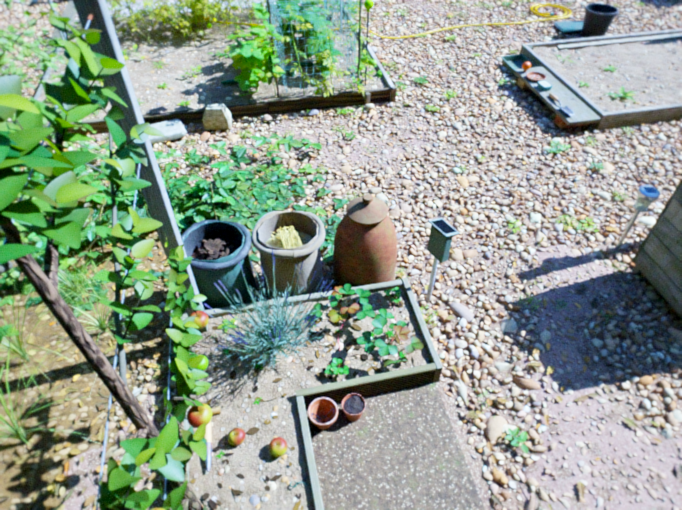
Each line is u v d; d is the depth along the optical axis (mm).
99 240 2565
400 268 2476
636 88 3600
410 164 3105
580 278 2404
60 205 650
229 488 1638
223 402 1860
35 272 609
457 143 3250
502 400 1940
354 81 3549
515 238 2610
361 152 3163
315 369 1955
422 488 1715
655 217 2745
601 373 2048
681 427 1887
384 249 2148
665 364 2081
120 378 822
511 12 4934
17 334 1870
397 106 3599
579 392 1974
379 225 2108
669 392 1968
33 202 603
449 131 3347
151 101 3484
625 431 1860
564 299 2312
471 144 3244
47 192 645
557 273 2423
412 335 2071
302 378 1927
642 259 2333
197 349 2023
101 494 781
